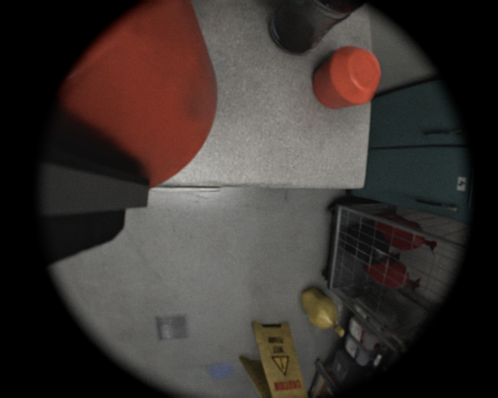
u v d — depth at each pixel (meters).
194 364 1.260
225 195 1.138
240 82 0.214
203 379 1.302
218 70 0.206
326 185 0.264
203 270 1.172
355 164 0.270
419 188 0.811
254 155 0.231
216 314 1.240
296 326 1.431
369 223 1.282
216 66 0.205
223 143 0.220
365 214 0.960
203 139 0.061
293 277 1.348
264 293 1.308
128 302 1.081
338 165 0.263
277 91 0.227
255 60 0.215
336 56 0.188
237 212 1.173
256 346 1.367
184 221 1.100
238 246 1.207
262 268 1.274
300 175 0.251
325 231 1.358
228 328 1.280
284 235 1.278
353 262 1.298
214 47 0.201
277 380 0.984
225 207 1.149
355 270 1.316
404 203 0.886
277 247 1.278
